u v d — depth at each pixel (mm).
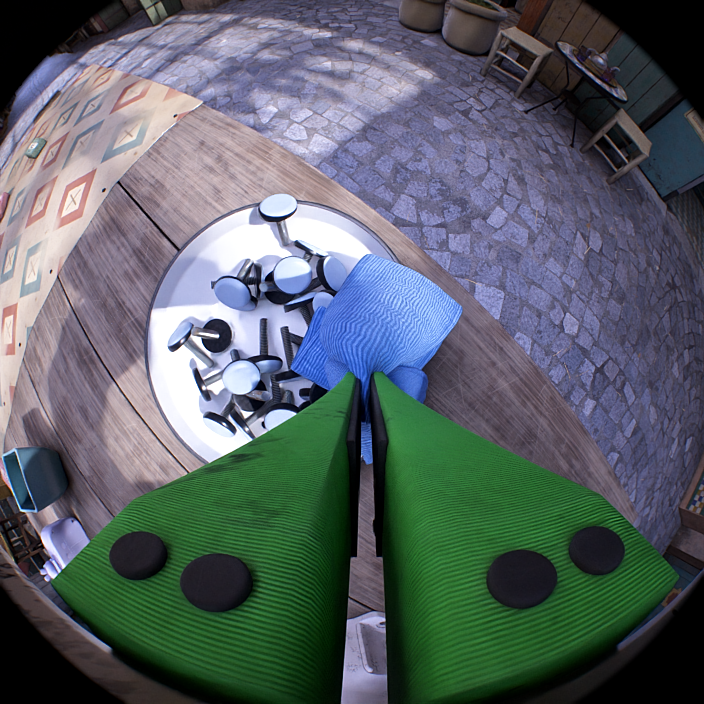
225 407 232
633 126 695
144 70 1142
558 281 1057
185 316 241
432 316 169
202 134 278
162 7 992
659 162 874
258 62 1120
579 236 1066
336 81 1106
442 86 1106
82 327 271
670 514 989
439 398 264
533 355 1045
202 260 234
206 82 1115
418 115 1094
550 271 1061
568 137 1098
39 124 295
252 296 233
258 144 276
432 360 266
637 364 1040
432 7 867
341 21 1142
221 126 278
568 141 1094
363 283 167
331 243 241
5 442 260
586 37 494
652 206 1083
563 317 1053
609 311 1052
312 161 1079
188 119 280
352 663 181
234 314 258
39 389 265
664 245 1071
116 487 260
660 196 1090
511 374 265
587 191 1079
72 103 292
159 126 279
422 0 821
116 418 264
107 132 281
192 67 1129
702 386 1031
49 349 267
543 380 264
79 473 260
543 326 1049
